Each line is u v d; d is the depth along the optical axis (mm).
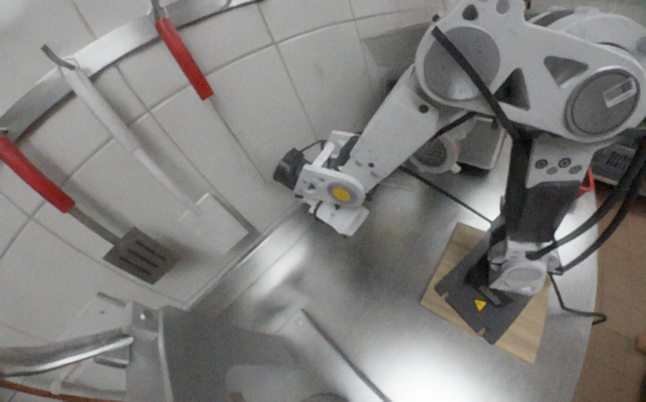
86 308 188
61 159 143
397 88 105
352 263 387
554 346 146
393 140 127
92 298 199
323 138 447
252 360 183
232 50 250
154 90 202
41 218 135
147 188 238
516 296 174
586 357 372
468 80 71
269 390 232
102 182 190
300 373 244
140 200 235
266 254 430
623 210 55
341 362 241
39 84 97
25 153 107
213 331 174
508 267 154
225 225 312
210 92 221
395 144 129
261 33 266
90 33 120
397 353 240
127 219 227
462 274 268
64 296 167
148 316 112
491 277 198
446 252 314
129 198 223
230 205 348
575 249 209
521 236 125
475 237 308
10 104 79
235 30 239
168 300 309
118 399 238
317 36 333
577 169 71
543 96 56
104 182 192
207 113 265
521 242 132
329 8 321
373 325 285
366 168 166
